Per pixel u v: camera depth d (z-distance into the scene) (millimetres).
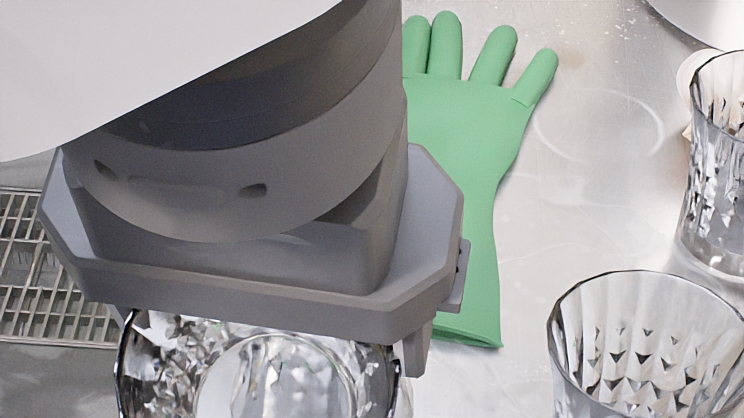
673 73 945
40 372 1880
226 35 269
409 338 455
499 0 999
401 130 397
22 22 248
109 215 398
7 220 2101
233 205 345
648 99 923
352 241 387
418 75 910
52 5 247
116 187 349
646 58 956
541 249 815
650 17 992
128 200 352
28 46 253
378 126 357
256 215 351
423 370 489
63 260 436
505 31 951
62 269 2023
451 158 848
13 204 2129
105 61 263
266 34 272
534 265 805
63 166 393
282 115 320
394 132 374
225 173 333
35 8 246
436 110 881
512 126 878
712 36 954
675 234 830
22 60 255
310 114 325
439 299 428
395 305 414
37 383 1866
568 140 888
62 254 429
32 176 2163
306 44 306
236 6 263
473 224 810
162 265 418
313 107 324
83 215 401
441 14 964
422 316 430
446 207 427
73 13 250
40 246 2058
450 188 430
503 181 857
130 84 271
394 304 413
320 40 307
